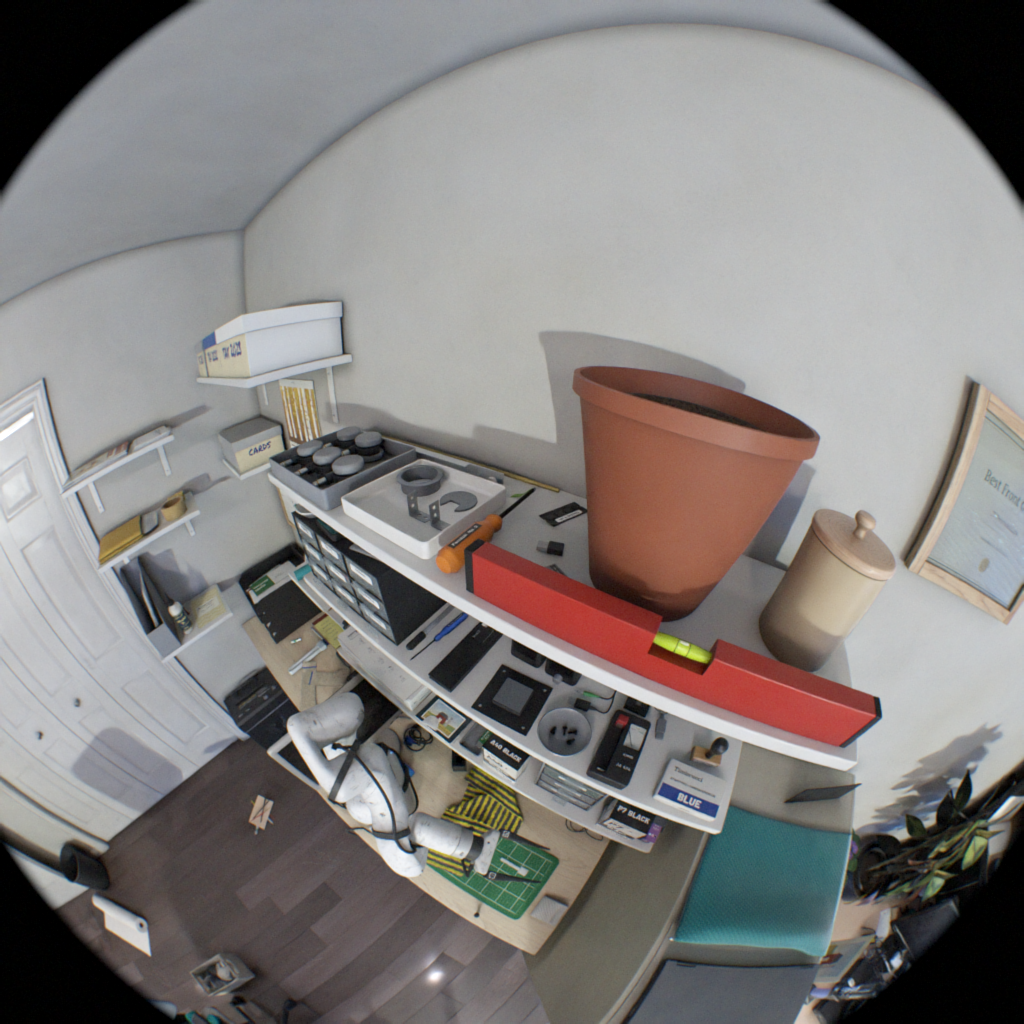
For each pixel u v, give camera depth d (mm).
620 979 152
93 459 559
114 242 287
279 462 540
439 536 363
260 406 1122
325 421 833
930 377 148
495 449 549
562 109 225
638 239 291
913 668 238
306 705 1031
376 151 373
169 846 578
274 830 970
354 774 452
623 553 265
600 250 321
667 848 412
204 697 1119
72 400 421
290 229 590
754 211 200
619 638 241
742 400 290
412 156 354
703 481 188
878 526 252
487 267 407
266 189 505
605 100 195
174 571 956
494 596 304
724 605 309
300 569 847
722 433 160
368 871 929
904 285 127
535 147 276
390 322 552
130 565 760
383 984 399
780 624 241
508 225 359
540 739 409
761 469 171
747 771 420
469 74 224
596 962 233
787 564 350
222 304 819
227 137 213
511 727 439
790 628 228
